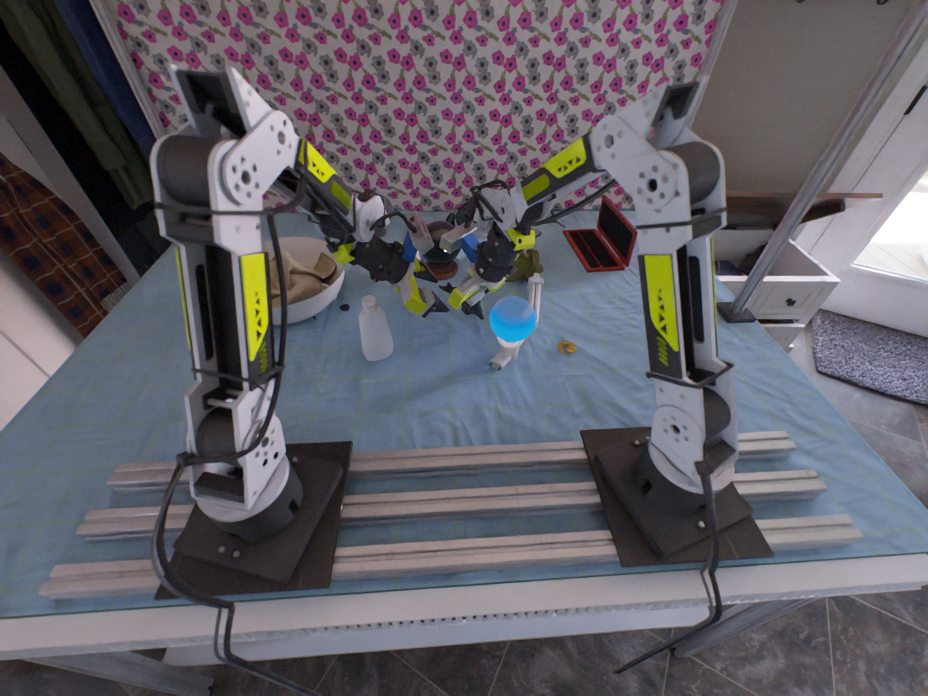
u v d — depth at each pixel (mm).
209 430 402
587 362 750
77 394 673
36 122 1189
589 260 1003
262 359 396
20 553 494
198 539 462
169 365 725
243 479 439
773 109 1749
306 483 513
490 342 784
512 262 666
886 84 560
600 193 502
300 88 952
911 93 1637
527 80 970
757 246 2185
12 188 1046
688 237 356
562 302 882
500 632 983
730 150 1864
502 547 486
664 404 450
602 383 713
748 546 482
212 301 392
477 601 469
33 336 1182
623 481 524
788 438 637
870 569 502
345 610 460
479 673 1103
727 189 1994
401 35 897
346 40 895
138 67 902
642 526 488
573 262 1001
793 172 1942
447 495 527
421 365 736
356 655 1126
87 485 559
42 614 450
